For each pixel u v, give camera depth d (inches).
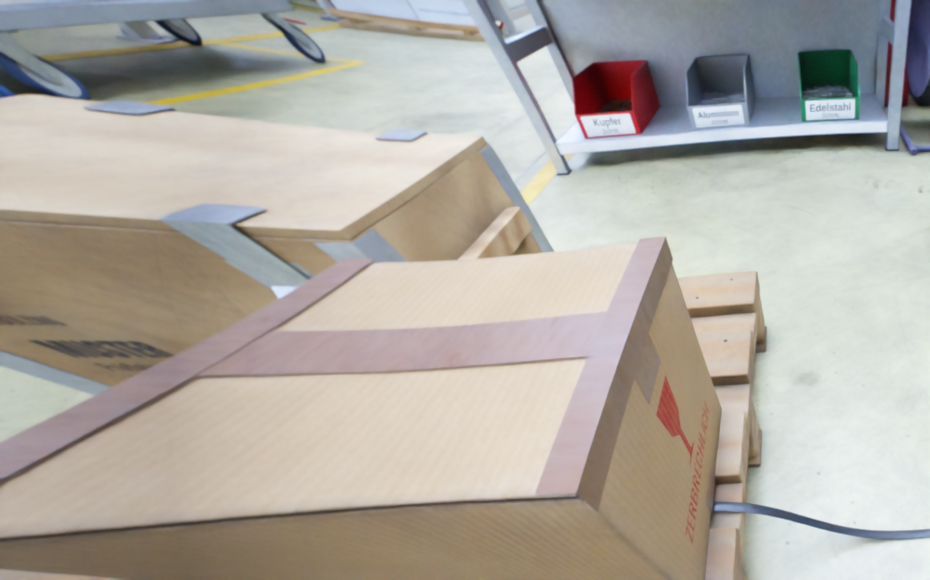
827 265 39.98
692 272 40.09
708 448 18.91
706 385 19.23
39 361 19.32
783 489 25.80
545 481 8.43
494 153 21.78
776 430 28.45
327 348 11.23
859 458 26.99
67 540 8.52
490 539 10.00
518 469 8.74
